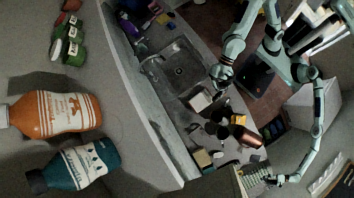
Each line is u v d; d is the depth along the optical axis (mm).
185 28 993
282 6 1055
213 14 1747
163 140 726
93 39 265
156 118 809
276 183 515
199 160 885
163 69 1238
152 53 1086
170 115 1039
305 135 918
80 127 185
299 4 656
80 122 184
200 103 907
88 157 161
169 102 1041
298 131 1118
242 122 823
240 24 333
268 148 1419
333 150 324
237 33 361
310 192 301
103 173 176
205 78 946
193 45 971
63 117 150
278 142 1345
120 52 839
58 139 210
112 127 235
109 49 241
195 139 975
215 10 1732
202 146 953
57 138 208
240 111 867
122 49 905
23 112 77
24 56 144
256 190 783
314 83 400
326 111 556
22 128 72
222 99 911
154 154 206
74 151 143
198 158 888
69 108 168
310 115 751
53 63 270
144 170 213
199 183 375
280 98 1447
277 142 1367
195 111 899
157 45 1075
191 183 403
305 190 370
